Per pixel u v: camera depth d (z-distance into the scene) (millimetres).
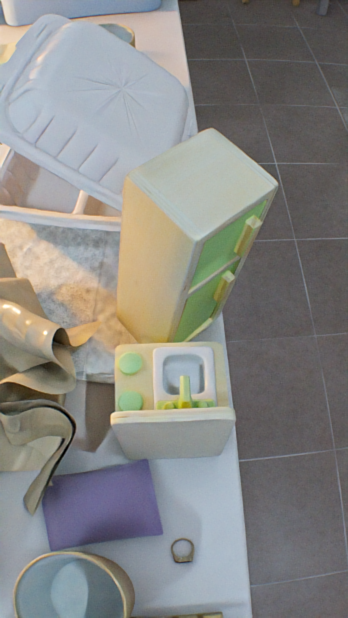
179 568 397
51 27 464
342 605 1039
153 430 346
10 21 764
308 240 1522
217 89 1858
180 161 317
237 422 1267
